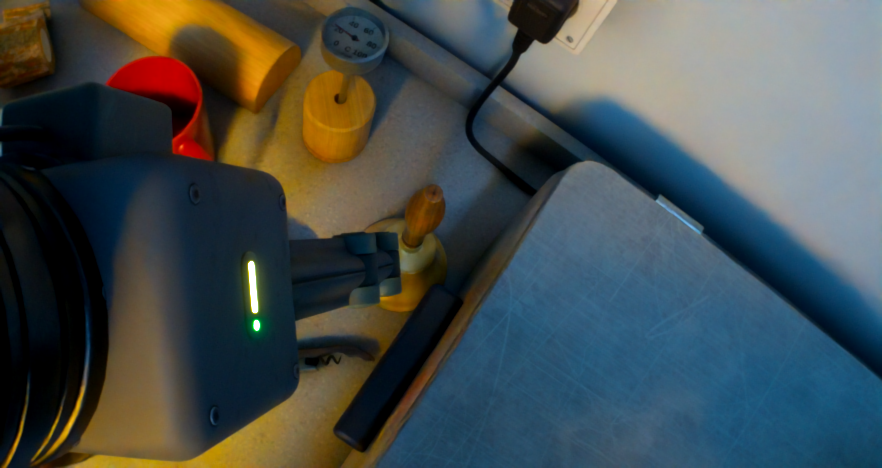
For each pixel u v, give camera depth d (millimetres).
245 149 552
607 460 361
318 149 547
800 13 359
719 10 396
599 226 407
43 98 131
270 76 539
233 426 124
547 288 386
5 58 478
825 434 397
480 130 607
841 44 357
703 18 409
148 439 108
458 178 586
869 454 400
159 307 108
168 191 109
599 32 477
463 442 347
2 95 516
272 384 142
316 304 198
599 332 384
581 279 393
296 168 556
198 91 455
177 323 109
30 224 96
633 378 380
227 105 561
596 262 398
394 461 336
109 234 108
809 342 416
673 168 555
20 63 486
